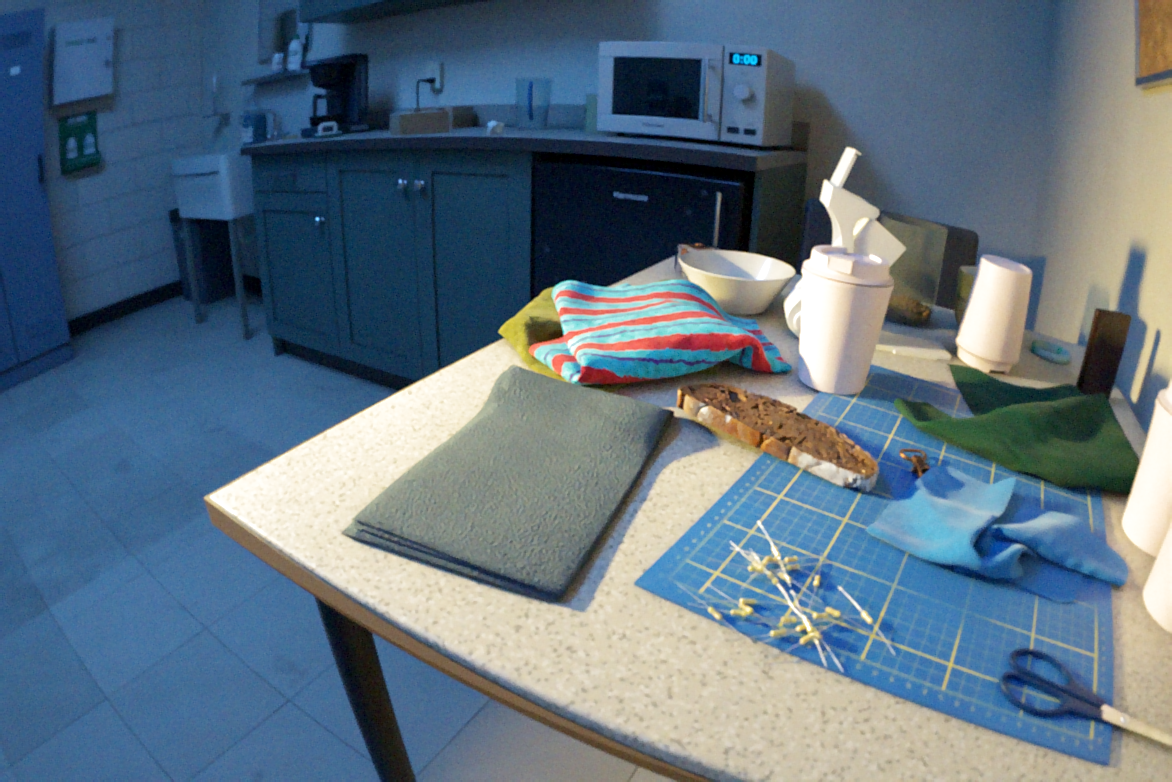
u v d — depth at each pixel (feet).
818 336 1.905
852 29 5.104
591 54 6.541
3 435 5.975
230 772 2.863
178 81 9.732
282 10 8.428
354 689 1.655
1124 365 2.248
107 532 4.666
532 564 1.193
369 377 7.759
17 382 7.355
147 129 9.525
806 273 1.884
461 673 1.025
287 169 6.900
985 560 1.116
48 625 3.516
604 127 5.394
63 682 3.086
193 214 8.601
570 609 1.119
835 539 1.291
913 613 1.070
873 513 1.373
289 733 3.218
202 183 8.142
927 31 4.730
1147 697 0.761
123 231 9.773
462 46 7.267
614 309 2.261
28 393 7.120
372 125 8.361
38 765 2.410
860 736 0.837
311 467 1.503
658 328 2.047
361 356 7.344
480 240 5.905
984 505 1.357
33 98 6.222
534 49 6.837
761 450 1.648
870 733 0.839
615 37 6.326
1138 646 0.885
